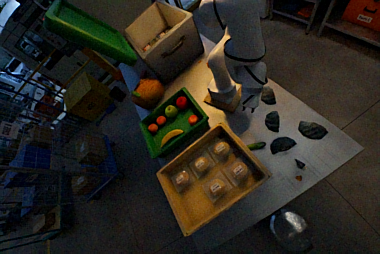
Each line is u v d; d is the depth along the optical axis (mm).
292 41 1622
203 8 331
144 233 1535
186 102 783
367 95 1129
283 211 845
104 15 1075
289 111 598
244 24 298
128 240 1582
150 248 1447
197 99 832
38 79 6608
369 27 1116
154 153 727
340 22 1261
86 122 2938
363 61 1227
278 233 808
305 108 575
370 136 1032
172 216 1477
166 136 766
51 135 1492
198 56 956
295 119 577
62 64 2957
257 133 623
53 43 1970
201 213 588
